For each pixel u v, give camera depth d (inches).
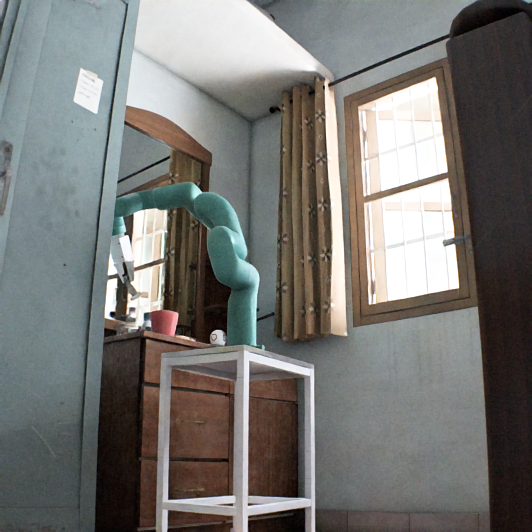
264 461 92.82
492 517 11.61
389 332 101.59
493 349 12.51
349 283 109.32
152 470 75.09
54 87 69.13
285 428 98.60
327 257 107.73
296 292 109.23
